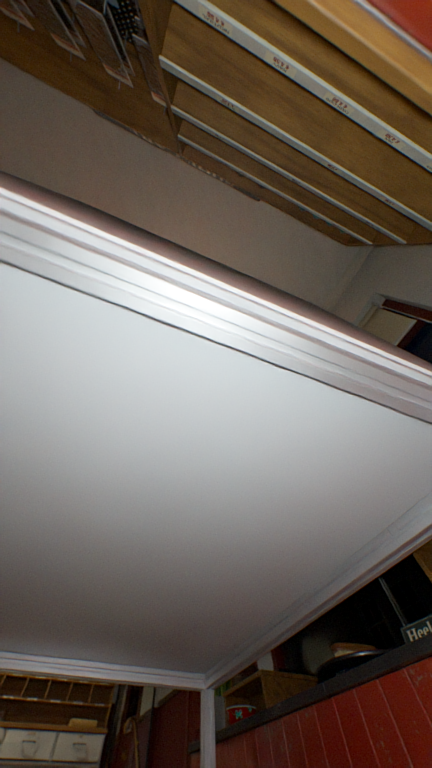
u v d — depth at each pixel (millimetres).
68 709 2549
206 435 456
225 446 470
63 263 287
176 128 966
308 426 448
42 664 997
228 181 1303
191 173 1868
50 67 1098
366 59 296
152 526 590
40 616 828
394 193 743
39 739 2220
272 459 487
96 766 2233
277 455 482
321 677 901
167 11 564
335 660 821
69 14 1027
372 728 641
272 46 441
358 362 338
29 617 832
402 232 995
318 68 462
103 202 1951
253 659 916
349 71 464
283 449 474
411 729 575
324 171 902
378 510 566
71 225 308
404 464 496
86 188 1908
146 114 1171
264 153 877
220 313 305
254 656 915
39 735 2236
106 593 752
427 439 464
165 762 2311
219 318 309
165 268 321
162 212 1984
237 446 470
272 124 661
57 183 1892
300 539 620
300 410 431
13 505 549
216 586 735
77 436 456
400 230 992
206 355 380
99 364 386
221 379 400
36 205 316
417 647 598
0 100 1677
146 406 425
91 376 396
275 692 1111
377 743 622
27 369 389
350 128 674
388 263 1823
